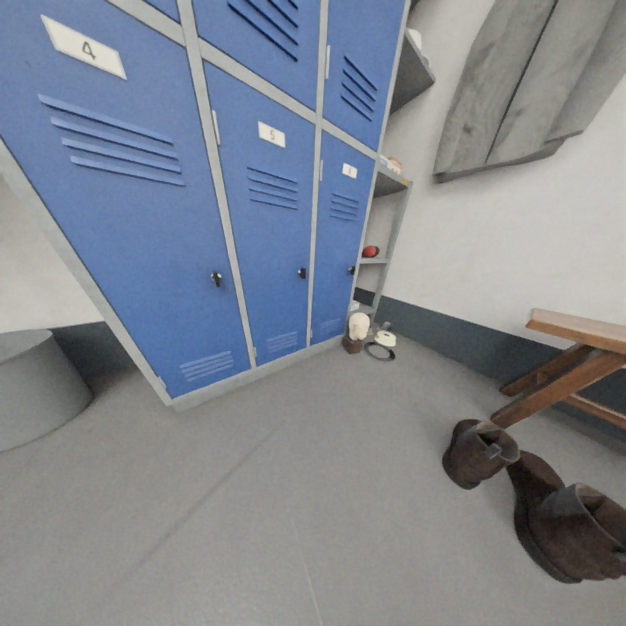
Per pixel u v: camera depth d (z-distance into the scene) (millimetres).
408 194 871
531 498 360
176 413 544
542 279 591
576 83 440
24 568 280
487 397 666
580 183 496
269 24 292
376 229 1122
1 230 438
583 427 565
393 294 1118
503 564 306
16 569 279
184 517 340
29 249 474
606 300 500
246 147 345
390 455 461
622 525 268
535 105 490
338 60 372
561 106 465
